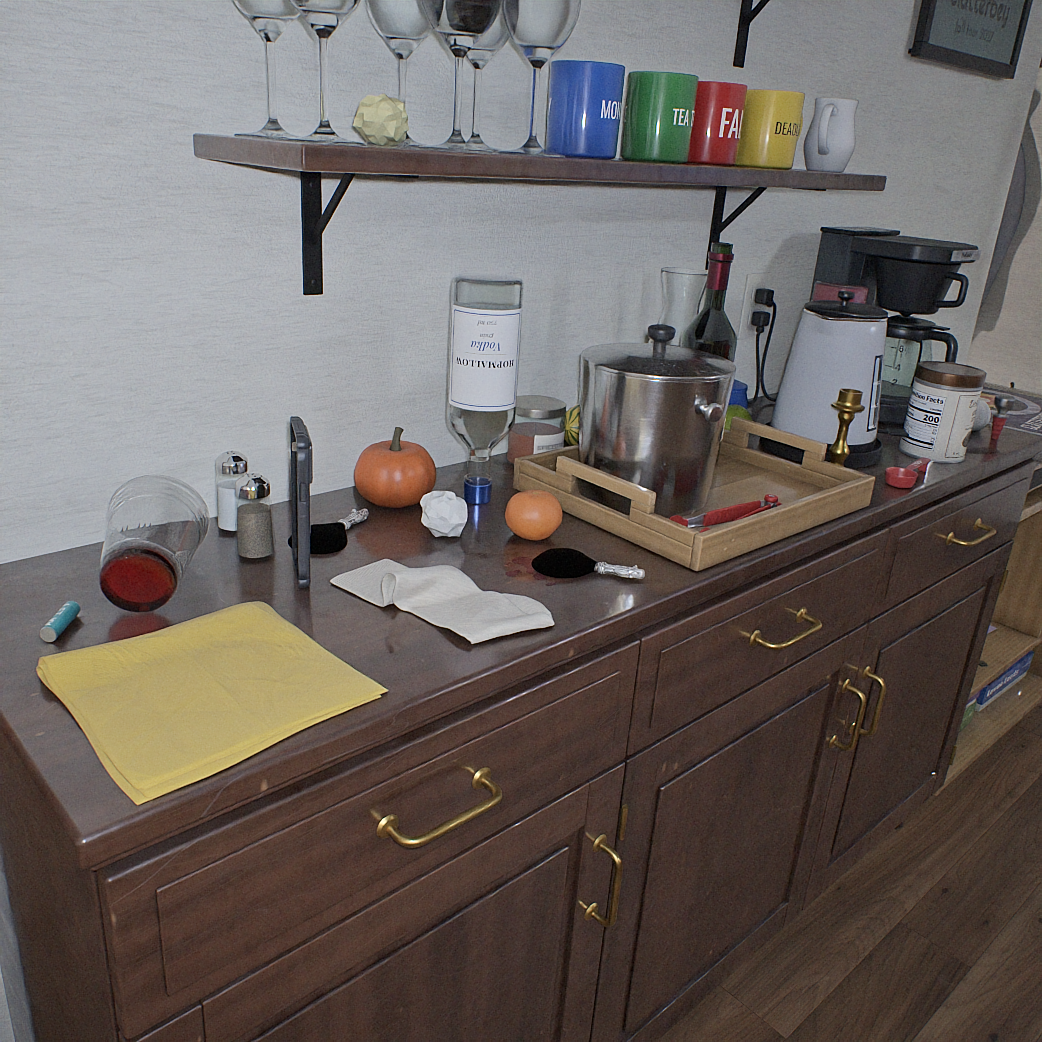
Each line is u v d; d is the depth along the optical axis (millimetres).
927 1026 1477
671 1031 1439
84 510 950
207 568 922
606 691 908
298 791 682
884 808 1649
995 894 1757
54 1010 830
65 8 799
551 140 1050
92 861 577
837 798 1461
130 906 610
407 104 1051
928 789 1794
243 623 810
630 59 1258
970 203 2090
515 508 1019
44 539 932
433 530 1024
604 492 1110
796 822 1380
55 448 911
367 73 1007
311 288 1038
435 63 1059
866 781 1536
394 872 782
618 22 1223
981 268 2241
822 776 1386
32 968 874
